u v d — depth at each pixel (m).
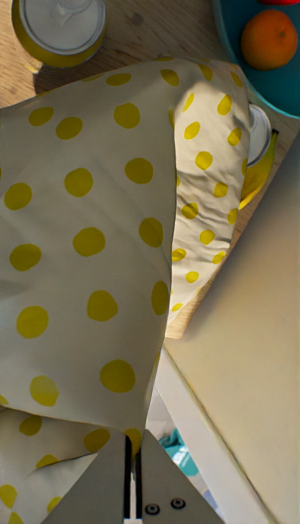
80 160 0.132
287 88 0.346
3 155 0.137
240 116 0.209
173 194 0.142
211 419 0.429
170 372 0.516
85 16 0.185
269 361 0.382
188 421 0.446
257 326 0.414
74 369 0.109
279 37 0.295
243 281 0.459
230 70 0.201
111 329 0.114
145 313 0.120
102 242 0.124
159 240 0.129
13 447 0.146
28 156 0.135
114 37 0.291
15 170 0.134
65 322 0.115
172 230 0.141
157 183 0.135
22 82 0.281
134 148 0.133
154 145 0.136
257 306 0.424
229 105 0.196
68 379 0.107
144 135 0.135
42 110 0.145
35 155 0.135
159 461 0.096
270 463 0.334
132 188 0.128
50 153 0.134
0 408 0.212
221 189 0.230
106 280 0.120
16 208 0.130
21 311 0.118
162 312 0.127
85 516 0.072
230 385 0.421
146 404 0.127
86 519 0.071
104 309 0.116
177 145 0.202
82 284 0.120
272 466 0.330
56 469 0.123
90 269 0.121
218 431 0.412
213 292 0.507
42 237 0.127
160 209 0.133
